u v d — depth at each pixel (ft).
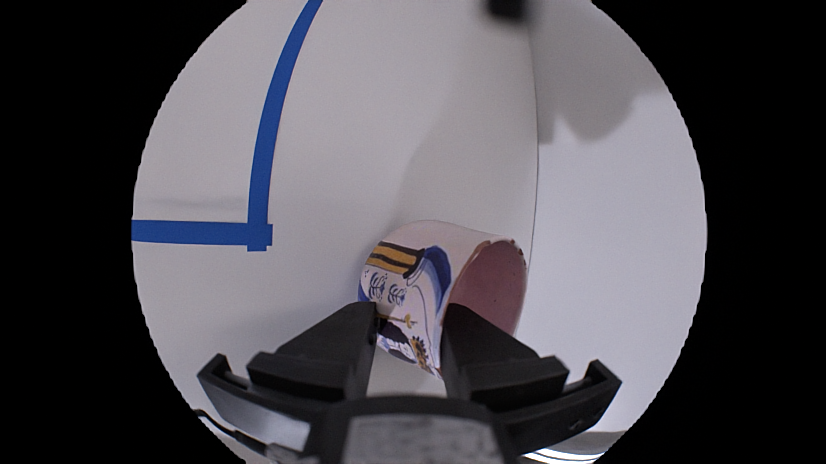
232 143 0.366
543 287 1.185
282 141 0.437
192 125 0.291
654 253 0.754
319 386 0.200
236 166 0.381
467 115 0.794
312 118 0.470
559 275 1.125
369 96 0.551
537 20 1.059
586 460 0.606
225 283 0.386
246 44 0.315
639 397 0.622
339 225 0.550
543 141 1.176
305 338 0.319
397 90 0.601
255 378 0.198
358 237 0.586
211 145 0.334
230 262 0.393
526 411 0.185
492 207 0.942
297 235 0.487
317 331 0.344
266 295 0.449
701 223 0.472
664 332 0.637
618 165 0.888
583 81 0.954
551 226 1.163
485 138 0.873
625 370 0.775
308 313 0.517
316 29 0.417
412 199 0.680
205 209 0.347
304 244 0.499
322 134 0.493
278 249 0.462
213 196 0.356
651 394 0.534
